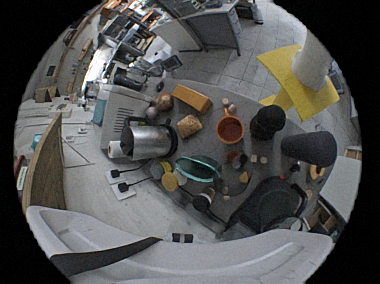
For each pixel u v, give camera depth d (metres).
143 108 0.517
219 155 0.375
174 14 0.415
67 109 0.536
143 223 0.281
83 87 1.533
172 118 0.473
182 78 1.420
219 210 0.389
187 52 1.302
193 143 0.427
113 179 0.369
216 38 0.758
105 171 0.390
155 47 1.726
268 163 0.282
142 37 1.745
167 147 0.434
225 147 0.360
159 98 0.426
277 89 0.763
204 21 0.498
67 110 0.521
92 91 1.359
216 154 0.380
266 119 0.153
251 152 0.312
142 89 0.593
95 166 0.375
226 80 1.083
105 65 1.630
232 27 0.446
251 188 0.318
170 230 0.300
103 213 0.231
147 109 0.487
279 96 0.402
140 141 0.324
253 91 0.935
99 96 0.467
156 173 0.444
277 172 0.264
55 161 0.143
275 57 0.200
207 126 0.388
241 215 0.280
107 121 0.387
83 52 0.773
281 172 0.256
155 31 0.785
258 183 0.303
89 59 1.136
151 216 0.322
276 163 0.266
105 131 0.403
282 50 0.163
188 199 0.468
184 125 0.391
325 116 0.413
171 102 0.439
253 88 0.926
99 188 0.300
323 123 0.455
